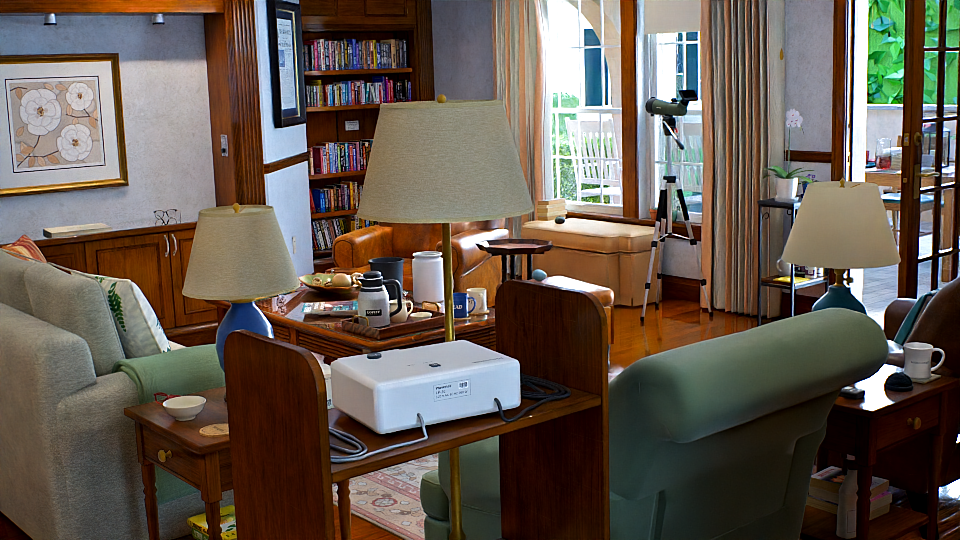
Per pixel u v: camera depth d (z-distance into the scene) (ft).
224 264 10.470
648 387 8.067
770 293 22.621
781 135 22.218
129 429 11.349
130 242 20.296
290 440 6.268
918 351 10.911
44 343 10.893
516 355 7.989
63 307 11.767
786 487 9.982
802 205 11.168
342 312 16.127
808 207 11.045
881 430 10.341
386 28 29.598
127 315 12.256
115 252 20.138
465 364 6.919
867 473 10.274
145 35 21.262
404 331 14.888
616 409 8.327
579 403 7.263
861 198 10.813
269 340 6.333
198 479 10.028
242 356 6.577
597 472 7.510
